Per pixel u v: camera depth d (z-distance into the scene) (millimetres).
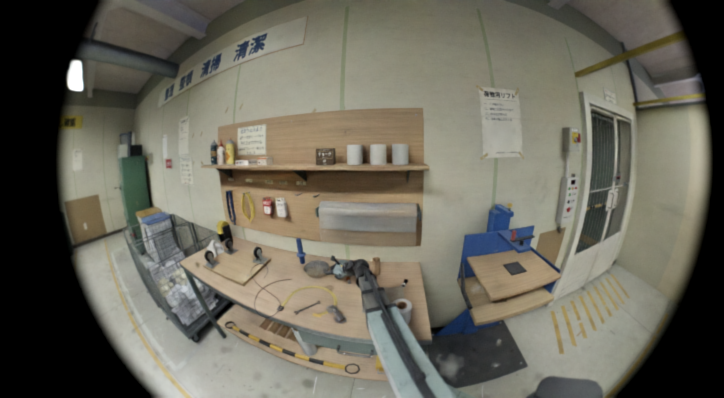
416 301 702
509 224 904
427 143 996
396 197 1015
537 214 968
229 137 1081
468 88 953
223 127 1081
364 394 539
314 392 497
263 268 854
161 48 900
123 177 773
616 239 848
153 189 1333
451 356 802
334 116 1008
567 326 620
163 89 1171
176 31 850
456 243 1025
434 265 1046
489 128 958
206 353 419
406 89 983
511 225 989
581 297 816
